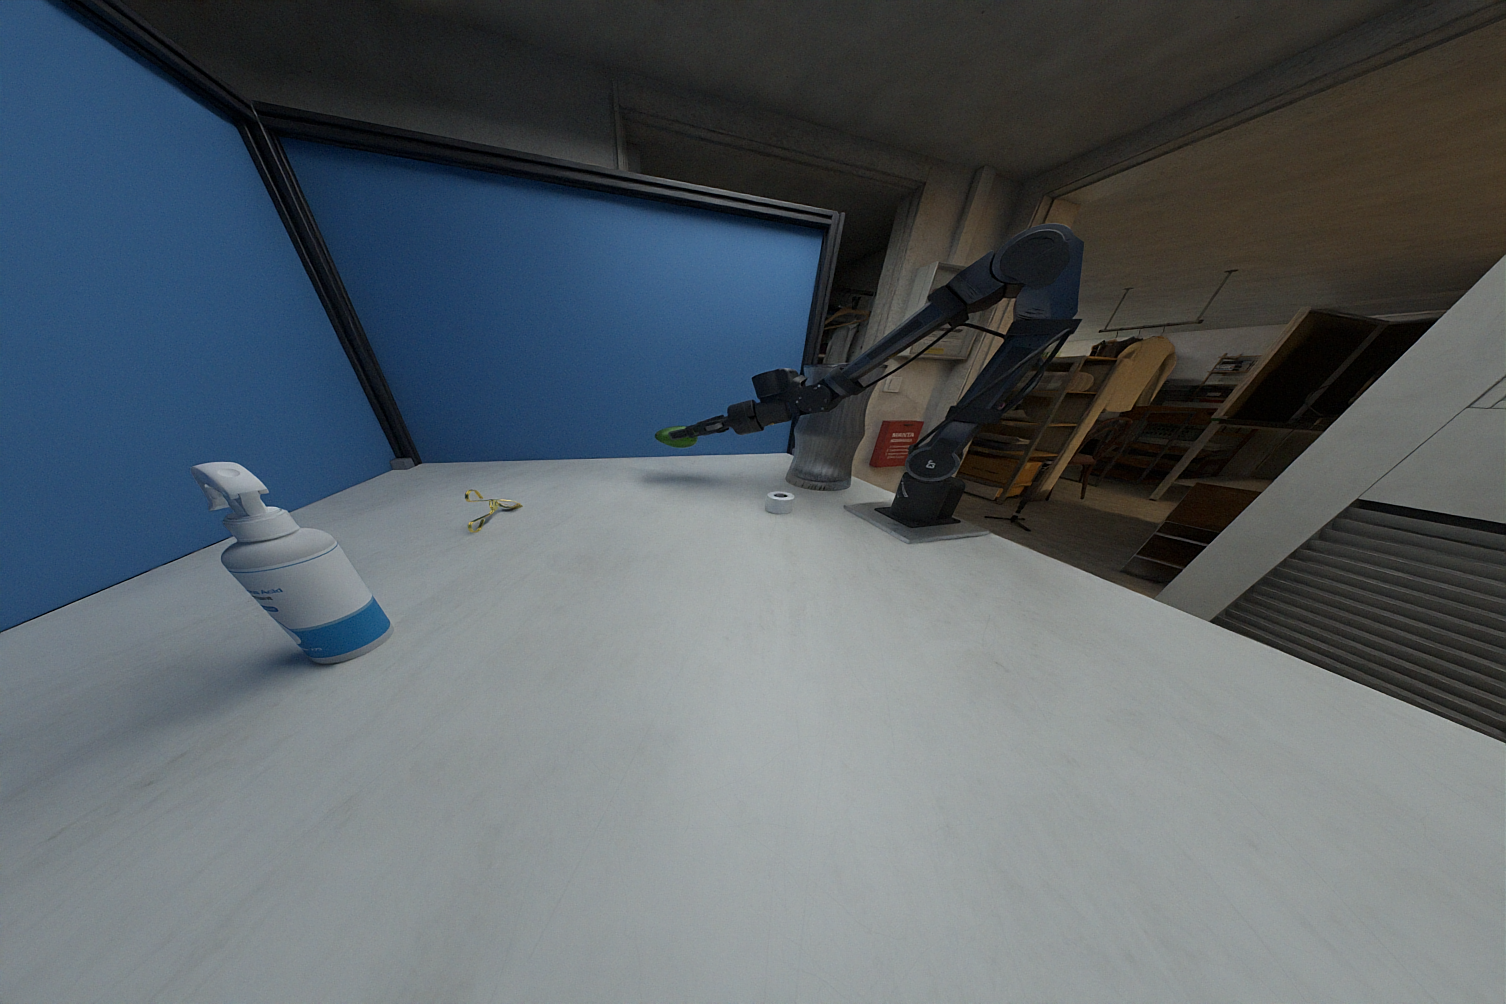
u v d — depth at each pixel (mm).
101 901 129
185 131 407
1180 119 898
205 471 172
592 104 853
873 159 1068
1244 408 2601
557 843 150
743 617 297
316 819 155
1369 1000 117
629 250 670
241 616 280
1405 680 714
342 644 233
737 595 328
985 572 384
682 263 704
